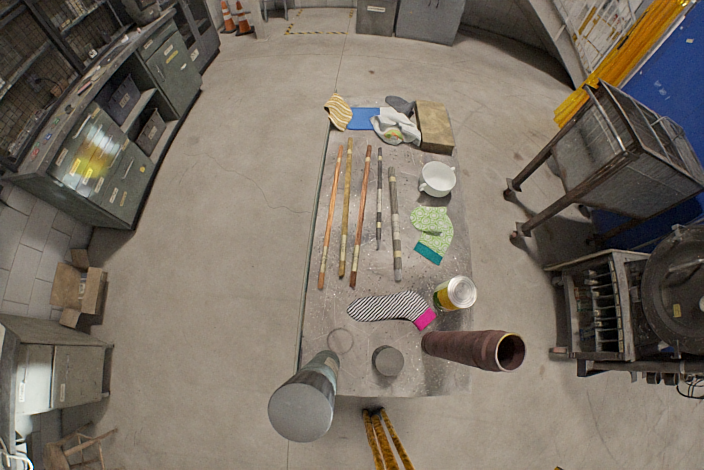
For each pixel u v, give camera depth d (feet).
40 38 1.960
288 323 4.372
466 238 2.193
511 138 6.188
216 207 5.159
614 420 3.371
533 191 5.551
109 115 3.655
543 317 4.426
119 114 3.913
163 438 3.351
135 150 4.371
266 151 5.707
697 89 1.683
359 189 2.339
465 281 1.723
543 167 5.880
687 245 1.585
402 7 6.723
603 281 3.350
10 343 1.578
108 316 4.151
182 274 4.606
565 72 8.509
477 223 5.160
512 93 7.081
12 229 2.459
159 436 3.354
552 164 5.713
